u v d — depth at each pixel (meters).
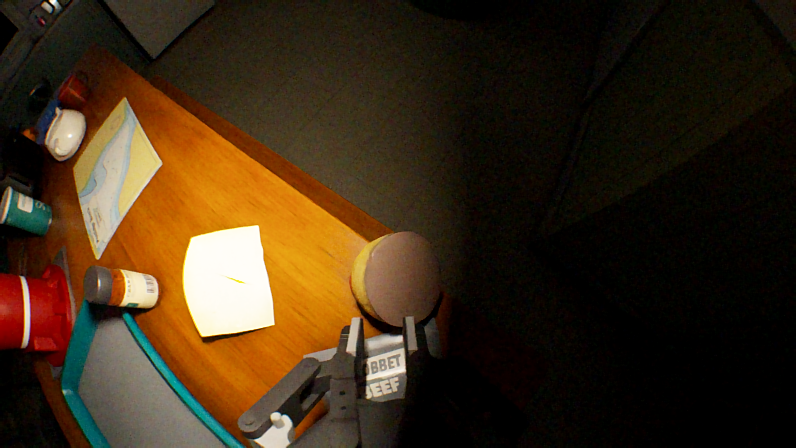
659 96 0.452
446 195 1.083
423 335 0.169
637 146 0.515
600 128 0.849
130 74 0.431
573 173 0.956
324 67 1.302
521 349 0.256
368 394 0.216
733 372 0.443
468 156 1.122
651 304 0.707
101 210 0.329
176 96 0.765
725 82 0.193
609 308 0.916
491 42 1.310
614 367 0.844
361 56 1.309
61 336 0.257
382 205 1.087
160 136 0.360
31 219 0.287
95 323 0.279
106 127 0.383
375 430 0.099
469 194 1.079
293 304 0.282
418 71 1.259
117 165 0.349
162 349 0.272
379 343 0.248
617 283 0.794
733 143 0.193
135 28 1.161
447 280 1.000
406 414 0.102
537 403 0.847
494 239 1.028
